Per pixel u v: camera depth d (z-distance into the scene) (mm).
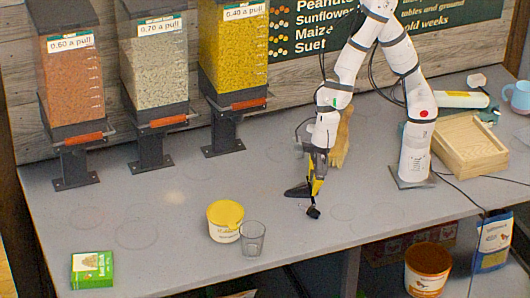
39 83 3116
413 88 3301
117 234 3233
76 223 3269
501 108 3818
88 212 3311
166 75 3088
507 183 3476
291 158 3555
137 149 3574
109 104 3452
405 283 3951
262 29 3121
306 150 3226
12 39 3173
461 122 3648
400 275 4026
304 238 3239
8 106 3309
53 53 2970
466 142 3557
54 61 2932
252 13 3066
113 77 3394
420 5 3695
